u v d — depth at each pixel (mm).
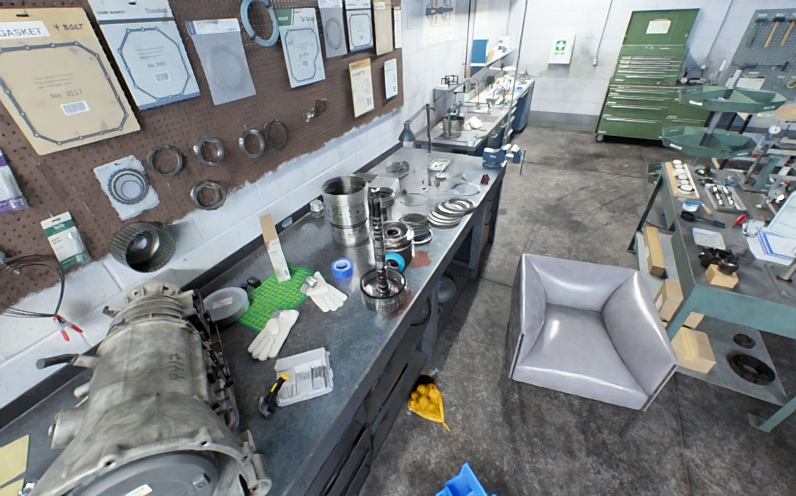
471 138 3442
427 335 2190
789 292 1556
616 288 2005
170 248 1490
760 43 4719
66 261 1220
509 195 4374
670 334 1876
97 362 1039
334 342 1459
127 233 1335
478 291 2939
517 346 1751
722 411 2006
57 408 1266
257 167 1898
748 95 2992
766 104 2723
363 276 1669
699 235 1969
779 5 4481
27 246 1138
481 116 4268
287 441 1130
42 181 1132
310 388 1261
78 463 651
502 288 2956
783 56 4680
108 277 1401
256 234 2050
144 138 1368
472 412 2070
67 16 1069
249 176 1865
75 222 1237
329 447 1194
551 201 4193
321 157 2407
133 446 677
